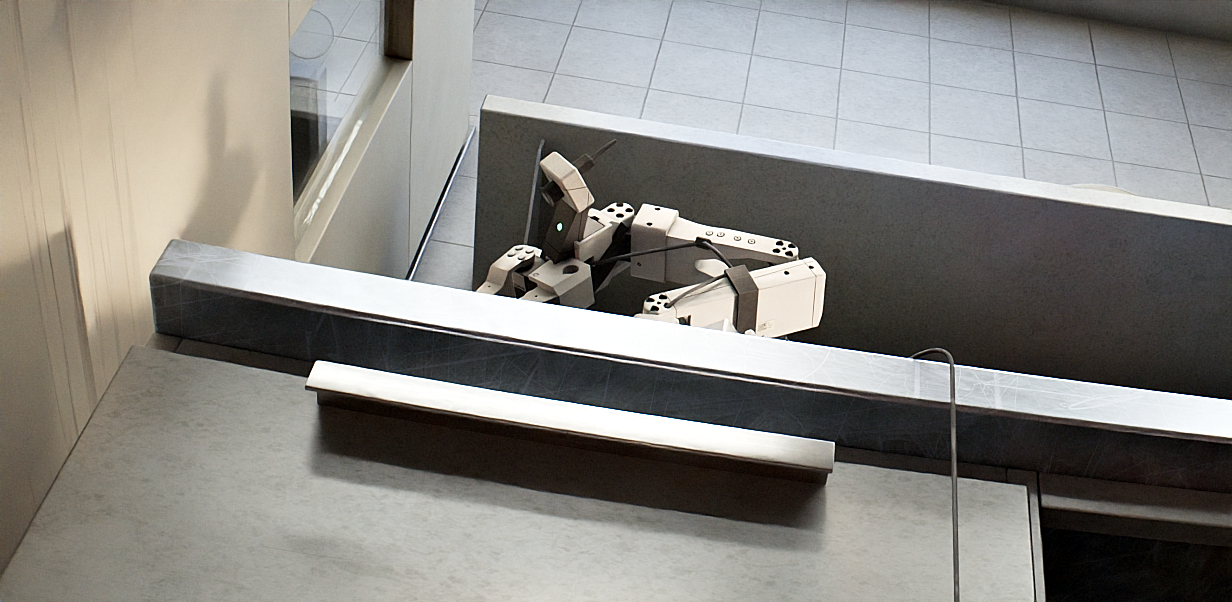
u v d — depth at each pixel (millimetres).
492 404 868
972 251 1984
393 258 1891
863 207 1949
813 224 1962
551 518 847
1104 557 1023
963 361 2075
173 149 1089
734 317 1176
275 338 930
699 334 966
